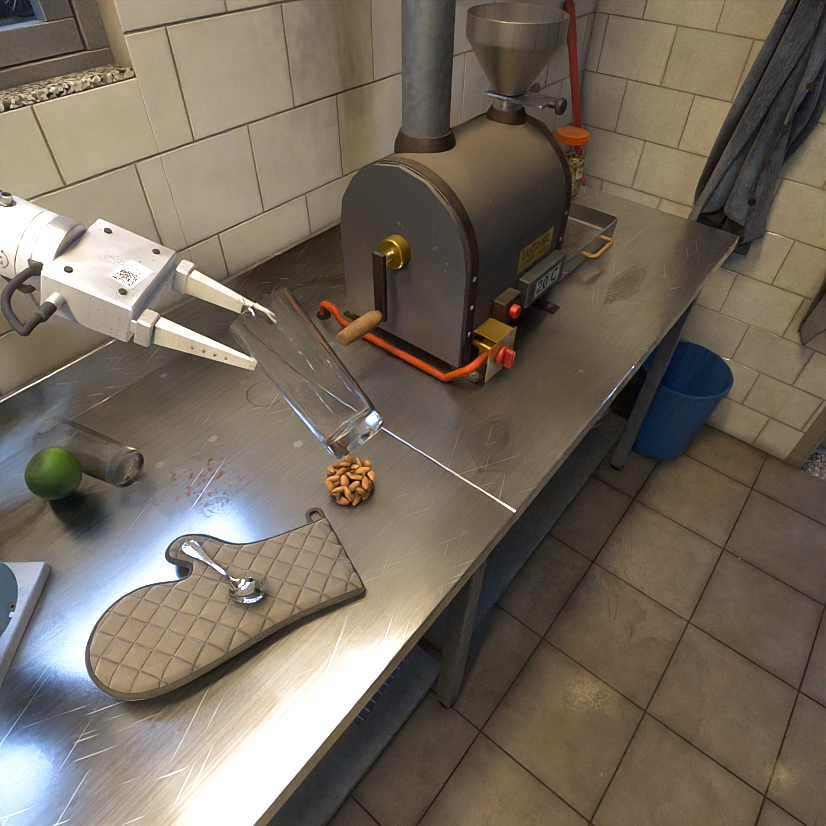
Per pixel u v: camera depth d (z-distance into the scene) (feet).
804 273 5.198
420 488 2.547
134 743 1.805
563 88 5.286
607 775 4.209
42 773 1.737
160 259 1.548
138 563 2.264
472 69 4.092
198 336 1.481
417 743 4.357
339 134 3.398
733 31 4.521
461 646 3.548
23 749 1.783
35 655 1.996
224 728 1.843
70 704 1.884
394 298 2.991
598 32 5.172
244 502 2.482
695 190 5.414
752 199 4.600
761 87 4.166
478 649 4.882
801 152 4.690
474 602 3.198
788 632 4.998
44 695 1.902
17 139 2.119
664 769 4.237
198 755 1.785
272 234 3.351
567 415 2.882
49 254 1.370
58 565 2.251
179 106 2.554
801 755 4.298
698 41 4.716
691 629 5.018
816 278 5.155
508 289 2.975
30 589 2.112
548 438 2.769
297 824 3.447
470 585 2.941
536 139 2.883
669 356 5.062
